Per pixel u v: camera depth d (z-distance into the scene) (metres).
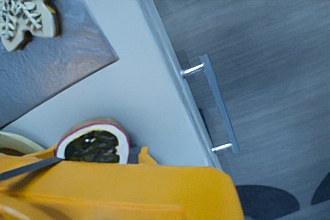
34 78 0.158
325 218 1.510
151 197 0.088
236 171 1.254
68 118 0.175
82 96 0.164
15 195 0.088
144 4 0.155
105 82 0.156
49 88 0.162
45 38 0.142
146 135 0.178
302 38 0.854
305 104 1.007
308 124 1.062
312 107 1.012
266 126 1.084
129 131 0.177
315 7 0.785
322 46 0.860
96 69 0.152
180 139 0.178
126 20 0.134
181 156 0.187
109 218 0.078
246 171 1.250
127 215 0.080
